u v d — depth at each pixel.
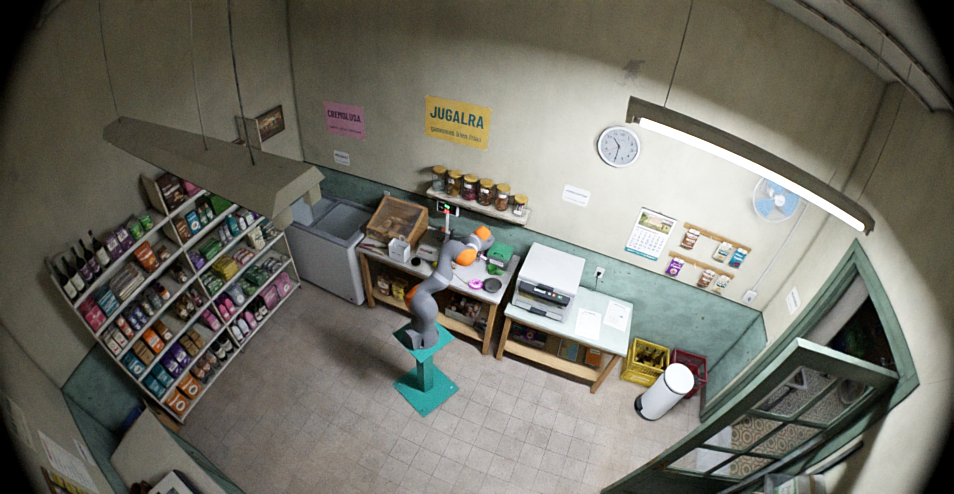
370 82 2.831
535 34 2.143
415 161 3.178
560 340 3.506
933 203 0.739
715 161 2.150
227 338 2.943
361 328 3.617
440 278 2.360
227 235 2.665
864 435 0.924
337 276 3.603
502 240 3.351
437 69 2.560
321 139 3.439
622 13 1.837
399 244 3.206
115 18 1.123
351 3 2.405
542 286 2.763
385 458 2.660
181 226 2.152
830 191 0.947
